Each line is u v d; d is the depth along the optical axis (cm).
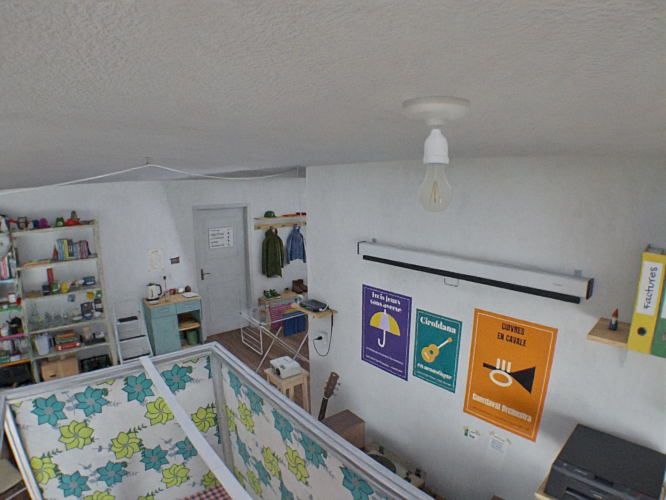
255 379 139.9
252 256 602.1
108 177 300.3
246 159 184.2
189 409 167.1
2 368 330.7
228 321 600.5
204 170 279.7
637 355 119.7
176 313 487.8
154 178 403.4
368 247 217.5
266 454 147.2
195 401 168.9
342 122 80.4
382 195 213.8
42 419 122.2
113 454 143.3
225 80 45.1
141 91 46.3
